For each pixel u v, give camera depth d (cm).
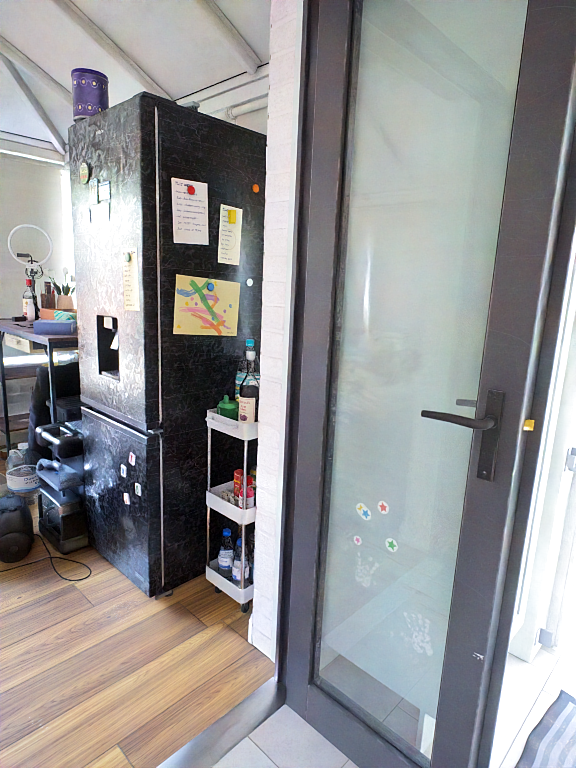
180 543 191.4
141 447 175.0
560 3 76.0
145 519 179.7
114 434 189.0
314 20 115.1
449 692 105.5
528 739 138.0
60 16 230.8
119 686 151.4
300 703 141.1
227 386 194.8
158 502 180.2
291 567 144.9
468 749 103.9
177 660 162.7
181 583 195.4
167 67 238.9
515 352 87.1
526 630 167.5
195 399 184.3
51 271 323.5
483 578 96.7
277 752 132.4
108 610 185.7
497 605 98.0
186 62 230.7
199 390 184.9
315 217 115.2
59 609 185.0
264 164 188.5
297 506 131.7
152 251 160.6
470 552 98.0
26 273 325.8
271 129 134.9
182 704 146.0
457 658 103.1
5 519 210.6
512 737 139.8
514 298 86.1
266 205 139.9
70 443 211.1
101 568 212.0
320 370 120.0
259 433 154.4
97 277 182.7
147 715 141.8
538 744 136.7
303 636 136.6
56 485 213.8
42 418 292.8
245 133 179.4
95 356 192.2
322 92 109.4
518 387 87.5
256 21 193.8
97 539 213.5
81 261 190.5
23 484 261.1
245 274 191.3
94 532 214.9
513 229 84.8
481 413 92.9
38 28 244.9
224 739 134.9
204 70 231.6
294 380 134.4
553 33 77.1
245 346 198.0
